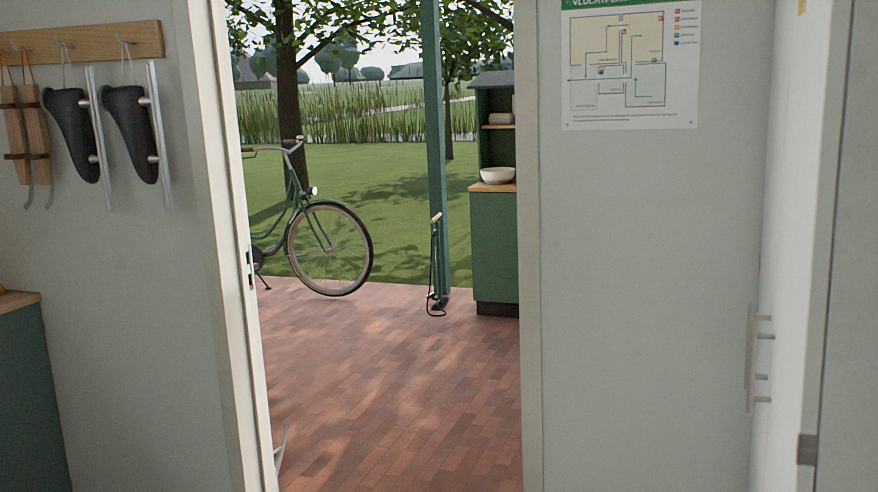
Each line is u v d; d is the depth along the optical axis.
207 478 2.358
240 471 2.295
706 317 1.694
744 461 1.741
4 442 2.332
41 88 2.222
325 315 4.926
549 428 1.898
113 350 2.371
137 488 2.480
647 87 1.621
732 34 1.541
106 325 2.357
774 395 1.148
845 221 0.763
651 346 1.755
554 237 1.775
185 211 2.143
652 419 1.796
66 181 2.274
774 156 1.338
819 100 0.776
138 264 2.251
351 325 4.701
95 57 2.104
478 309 4.777
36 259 2.395
